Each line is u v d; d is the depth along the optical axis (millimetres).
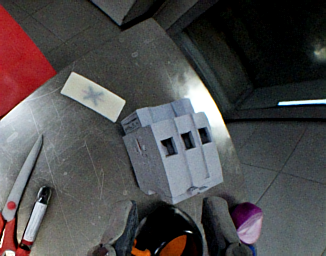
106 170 248
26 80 306
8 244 276
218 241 56
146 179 208
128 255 86
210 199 73
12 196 258
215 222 63
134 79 206
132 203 99
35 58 291
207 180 149
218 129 211
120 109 219
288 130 364
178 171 152
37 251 289
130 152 226
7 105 322
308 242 183
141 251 217
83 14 790
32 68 298
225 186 237
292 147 326
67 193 260
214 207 68
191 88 198
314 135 230
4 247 278
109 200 260
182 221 211
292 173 300
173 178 154
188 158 148
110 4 635
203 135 149
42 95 223
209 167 146
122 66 201
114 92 215
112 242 81
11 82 308
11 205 258
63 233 278
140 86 208
